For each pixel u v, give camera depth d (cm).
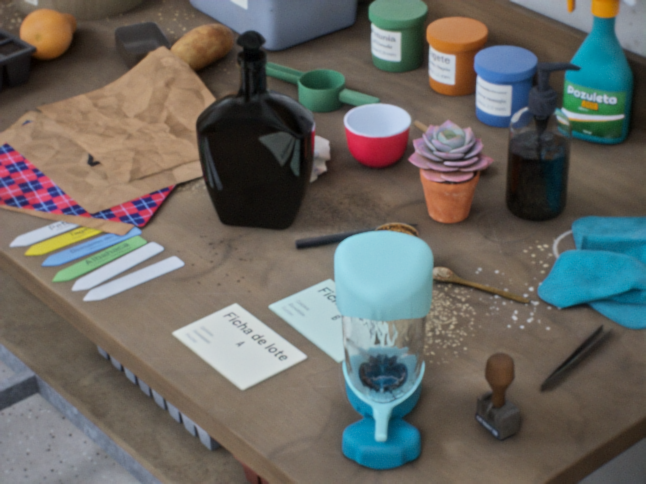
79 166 185.1
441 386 149.7
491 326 157.8
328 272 166.4
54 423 279.1
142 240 172.1
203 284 165.0
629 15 188.4
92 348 257.6
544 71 166.1
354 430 140.7
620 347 154.4
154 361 153.8
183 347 155.7
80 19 220.5
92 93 201.5
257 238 172.3
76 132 191.8
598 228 172.1
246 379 150.8
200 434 235.8
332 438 143.6
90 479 266.3
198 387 150.3
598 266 161.6
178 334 157.1
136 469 237.8
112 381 250.1
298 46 212.7
